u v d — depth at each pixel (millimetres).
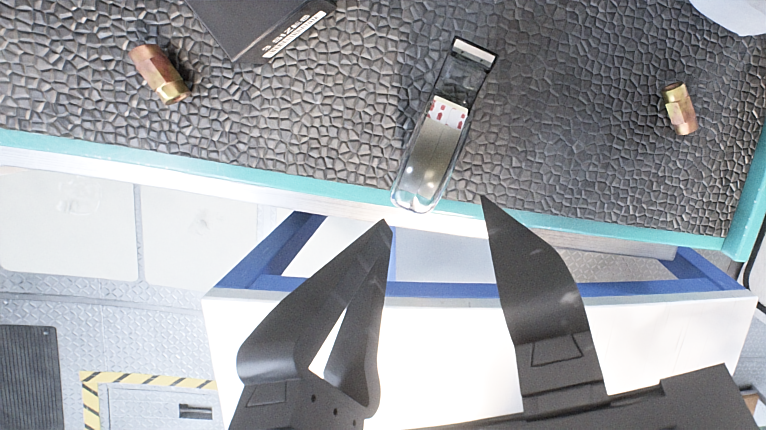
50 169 258
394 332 279
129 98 220
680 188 282
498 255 112
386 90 239
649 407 73
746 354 1664
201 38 217
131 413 1356
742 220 288
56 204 1130
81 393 1309
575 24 243
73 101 216
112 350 1281
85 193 1132
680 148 274
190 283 1251
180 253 1220
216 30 182
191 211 1190
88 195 1134
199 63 220
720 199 290
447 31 235
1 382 1258
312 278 125
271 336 98
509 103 251
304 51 227
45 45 207
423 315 278
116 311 1245
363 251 140
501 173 262
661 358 318
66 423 1332
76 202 1135
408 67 238
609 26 246
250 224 1227
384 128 245
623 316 300
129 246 1192
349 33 228
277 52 222
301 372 94
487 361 295
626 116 263
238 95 228
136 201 1160
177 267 1231
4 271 1165
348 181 251
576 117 259
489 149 257
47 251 1163
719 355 328
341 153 246
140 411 1358
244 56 191
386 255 158
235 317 261
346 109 239
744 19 228
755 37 260
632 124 265
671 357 320
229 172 243
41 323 1224
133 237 1186
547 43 244
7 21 202
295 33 213
